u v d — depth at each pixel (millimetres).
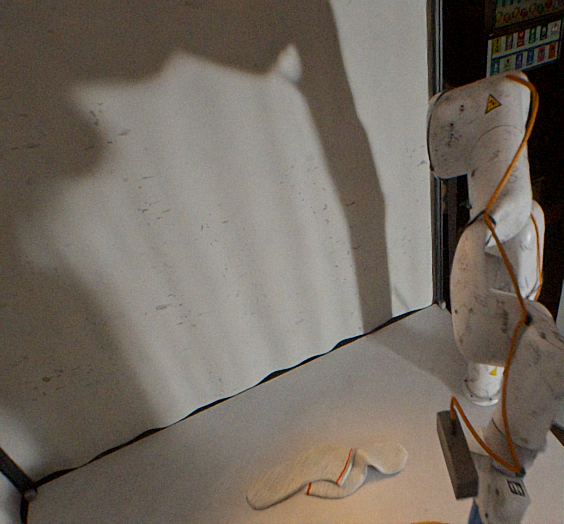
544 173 2631
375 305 1310
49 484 1078
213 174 927
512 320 507
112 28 732
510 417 508
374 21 925
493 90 558
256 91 883
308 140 985
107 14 721
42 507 1038
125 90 781
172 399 1137
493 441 533
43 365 954
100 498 1042
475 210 564
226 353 1144
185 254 971
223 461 1084
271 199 1008
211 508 1004
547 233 2989
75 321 944
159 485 1053
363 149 1051
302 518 973
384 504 980
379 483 1014
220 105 865
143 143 833
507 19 2024
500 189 507
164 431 1157
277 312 1160
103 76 758
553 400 486
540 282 888
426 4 950
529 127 504
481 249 500
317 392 1204
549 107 2402
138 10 740
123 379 1059
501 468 548
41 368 955
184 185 902
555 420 2035
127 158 834
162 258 956
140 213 893
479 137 562
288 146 960
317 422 1139
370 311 1309
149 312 1005
